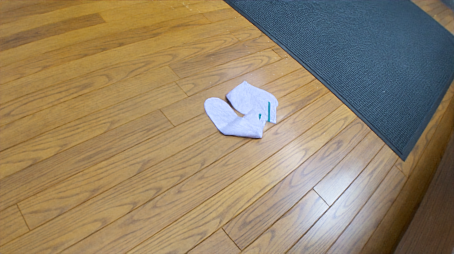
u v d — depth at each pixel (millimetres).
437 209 515
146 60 804
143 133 660
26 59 692
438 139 992
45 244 464
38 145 569
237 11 1100
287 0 1287
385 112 974
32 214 487
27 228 470
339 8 1424
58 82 678
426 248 424
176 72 807
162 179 606
